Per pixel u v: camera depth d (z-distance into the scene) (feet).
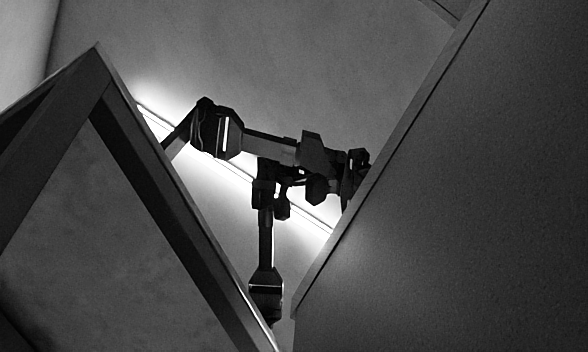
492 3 1.894
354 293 2.142
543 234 1.235
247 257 12.766
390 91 10.315
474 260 1.454
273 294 4.799
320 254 2.704
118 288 2.863
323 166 3.931
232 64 10.379
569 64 1.365
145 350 3.089
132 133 2.279
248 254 12.716
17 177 1.648
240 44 10.162
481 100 1.725
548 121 1.364
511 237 1.340
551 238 1.206
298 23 9.846
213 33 10.110
